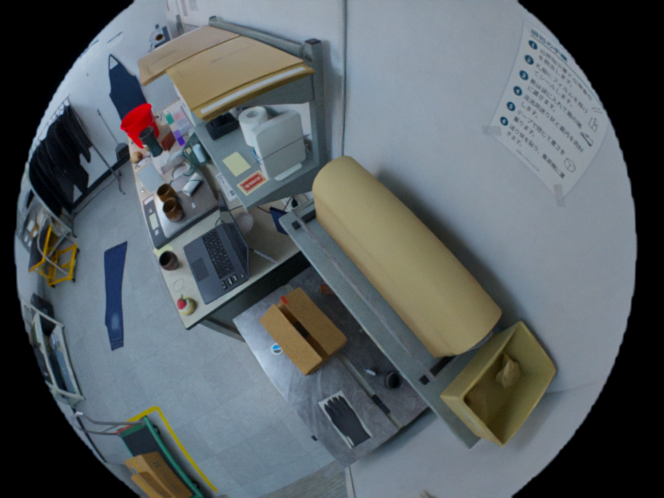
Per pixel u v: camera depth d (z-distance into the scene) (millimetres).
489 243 454
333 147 768
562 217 275
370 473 788
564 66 131
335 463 1378
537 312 404
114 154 2532
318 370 998
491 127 312
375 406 922
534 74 191
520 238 375
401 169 569
